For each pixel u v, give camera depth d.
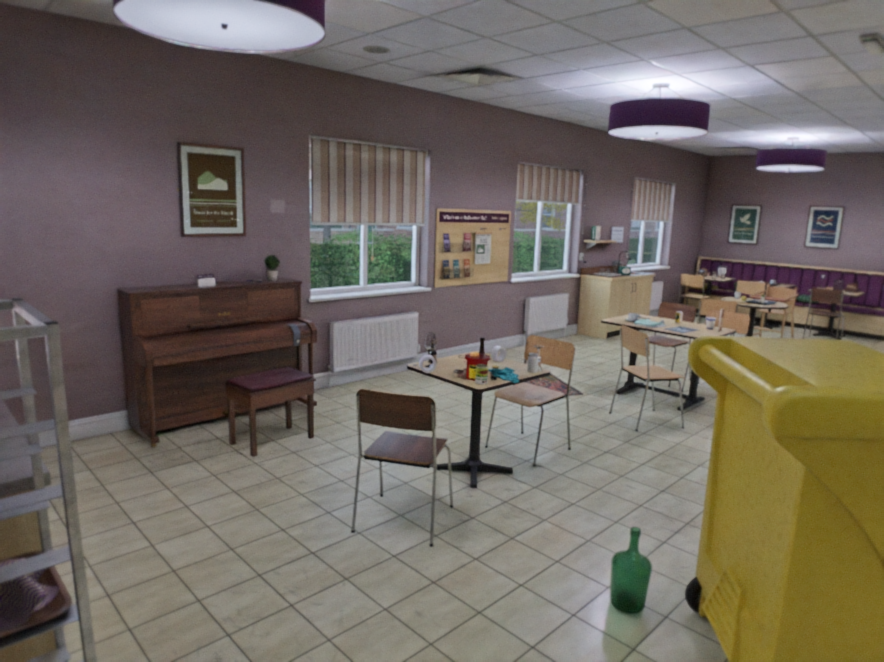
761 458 2.058
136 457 4.117
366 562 3.000
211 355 4.437
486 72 5.310
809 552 1.771
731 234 11.259
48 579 1.536
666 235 10.766
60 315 4.182
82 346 4.317
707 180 11.470
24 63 3.779
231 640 2.412
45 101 3.899
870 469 1.686
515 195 7.486
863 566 1.764
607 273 8.996
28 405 1.590
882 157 9.410
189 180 4.650
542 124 7.631
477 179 6.957
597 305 8.669
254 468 4.026
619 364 7.210
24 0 3.582
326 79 5.360
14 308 1.516
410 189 6.312
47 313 4.122
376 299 6.196
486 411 5.353
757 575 2.045
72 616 1.414
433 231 6.603
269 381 4.280
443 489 3.825
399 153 6.134
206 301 4.600
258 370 5.038
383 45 4.507
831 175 9.963
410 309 6.555
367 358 6.124
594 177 8.673
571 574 2.954
